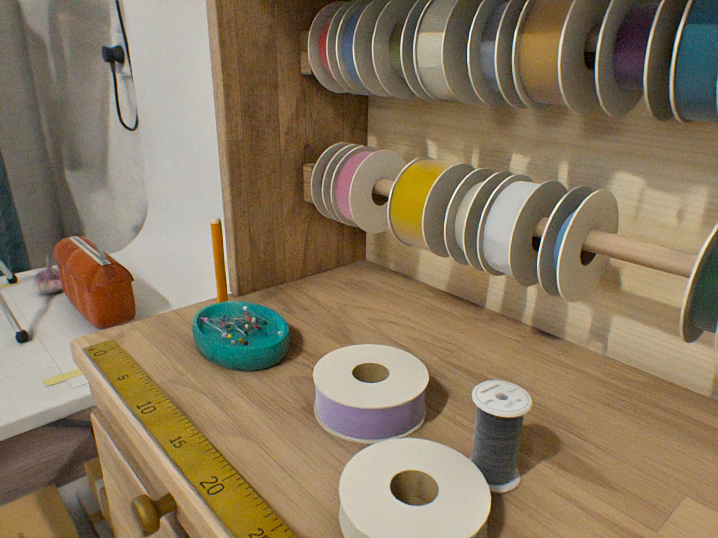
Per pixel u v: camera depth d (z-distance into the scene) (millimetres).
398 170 537
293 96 547
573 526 297
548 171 467
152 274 1041
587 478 332
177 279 996
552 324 501
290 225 591
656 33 288
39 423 660
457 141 532
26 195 1880
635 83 322
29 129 1830
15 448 1655
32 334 834
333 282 613
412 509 282
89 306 819
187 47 879
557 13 330
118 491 497
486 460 316
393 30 444
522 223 386
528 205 384
